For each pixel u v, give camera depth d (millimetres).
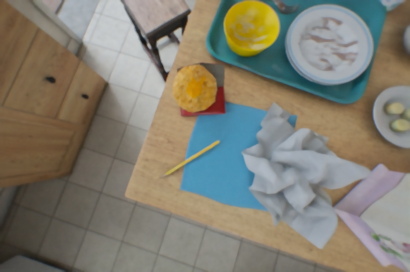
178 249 999
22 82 618
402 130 294
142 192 299
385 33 334
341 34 315
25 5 799
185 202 297
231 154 305
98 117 1090
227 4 334
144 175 302
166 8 650
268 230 292
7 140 636
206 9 340
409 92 302
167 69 1128
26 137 701
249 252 997
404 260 238
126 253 996
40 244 1001
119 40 1151
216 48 326
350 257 287
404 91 302
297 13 335
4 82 567
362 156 306
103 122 1086
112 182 1043
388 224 223
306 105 317
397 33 334
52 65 705
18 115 640
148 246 1000
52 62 701
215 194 296
